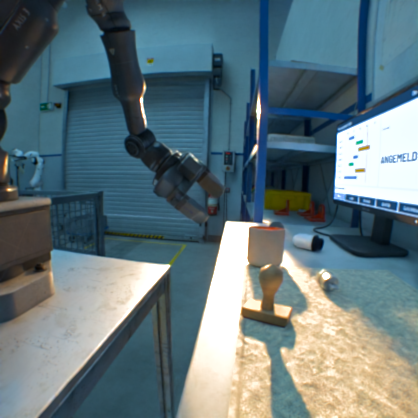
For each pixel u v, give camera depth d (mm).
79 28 3742
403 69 666
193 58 3283
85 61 3433
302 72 1042
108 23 294
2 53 266
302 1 1872
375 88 831
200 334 269
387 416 152
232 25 3509
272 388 181
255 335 263
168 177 419
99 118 3913
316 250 634
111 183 4019
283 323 273
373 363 203
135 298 411
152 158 435
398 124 489
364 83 924
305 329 271
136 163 3934
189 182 442
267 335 262
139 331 1538
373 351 220
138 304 401
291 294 369
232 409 160
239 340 253
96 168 4017
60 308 344
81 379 234
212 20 3525
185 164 425
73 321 316
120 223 4078
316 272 463
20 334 269
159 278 512
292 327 277
